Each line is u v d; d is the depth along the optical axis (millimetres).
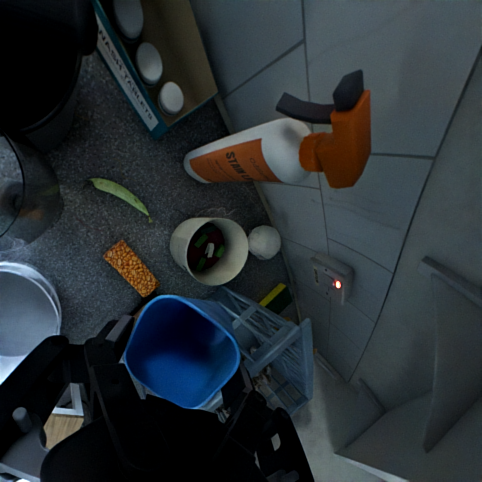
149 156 117
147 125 76
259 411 93
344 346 465
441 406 90
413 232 75
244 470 56
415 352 200
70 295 261
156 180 154
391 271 140
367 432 440
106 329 93
